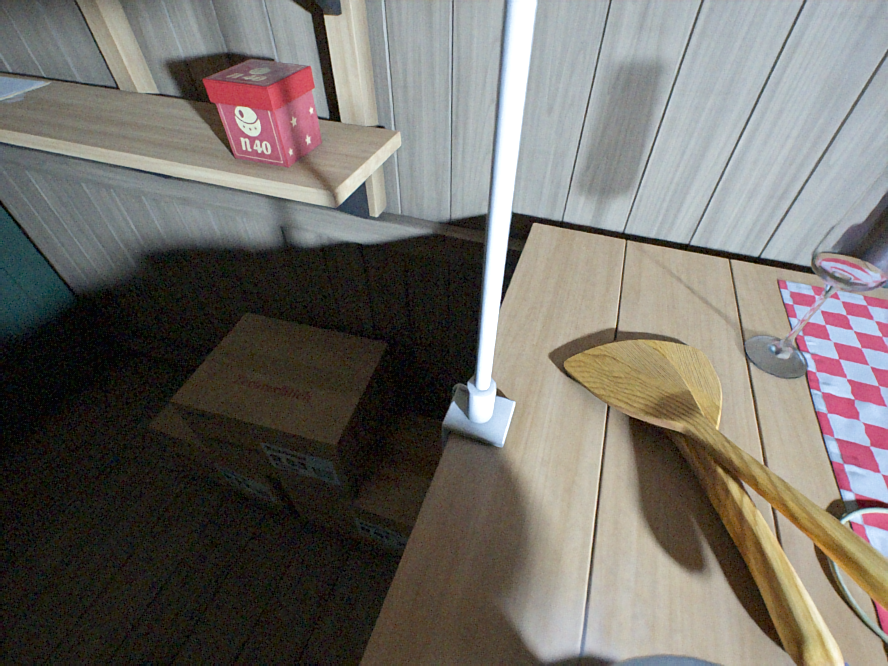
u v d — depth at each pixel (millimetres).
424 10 569
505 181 238
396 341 1073
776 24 466
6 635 1029
